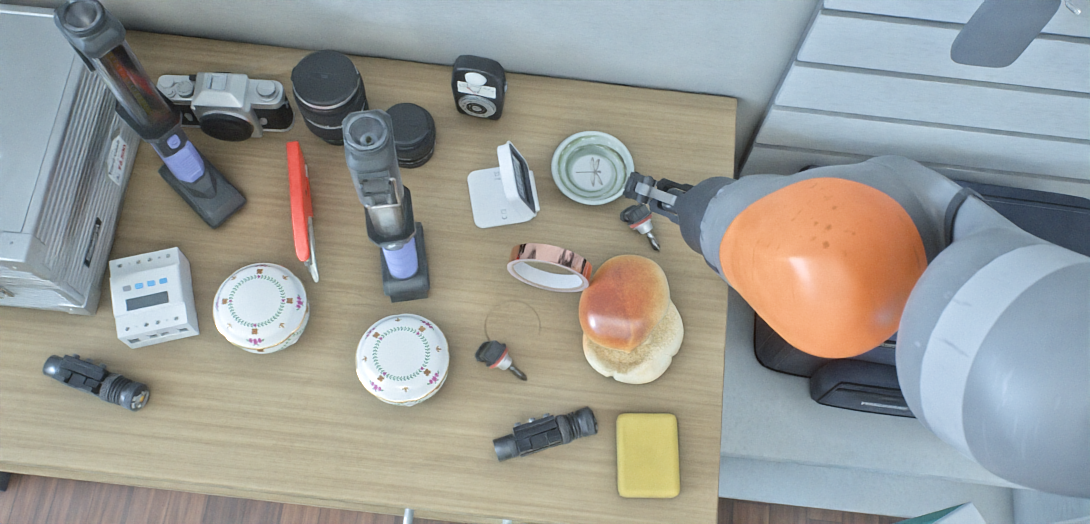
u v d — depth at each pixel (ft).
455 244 3.790
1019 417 1.696
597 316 3.537
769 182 2.560
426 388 3.433
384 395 3.425
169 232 3.760
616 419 3.576
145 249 3.733
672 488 3.425
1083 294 1.700
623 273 3.580
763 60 3.821
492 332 3.672
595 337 3.557
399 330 3.469
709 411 3.599
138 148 3.878
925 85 3.719
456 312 3.694
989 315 1.769
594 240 3.818
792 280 2.241
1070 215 3.906
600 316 3.532
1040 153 4.101
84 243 3.490
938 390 1.843
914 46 3.497
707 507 3.478
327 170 3.878
